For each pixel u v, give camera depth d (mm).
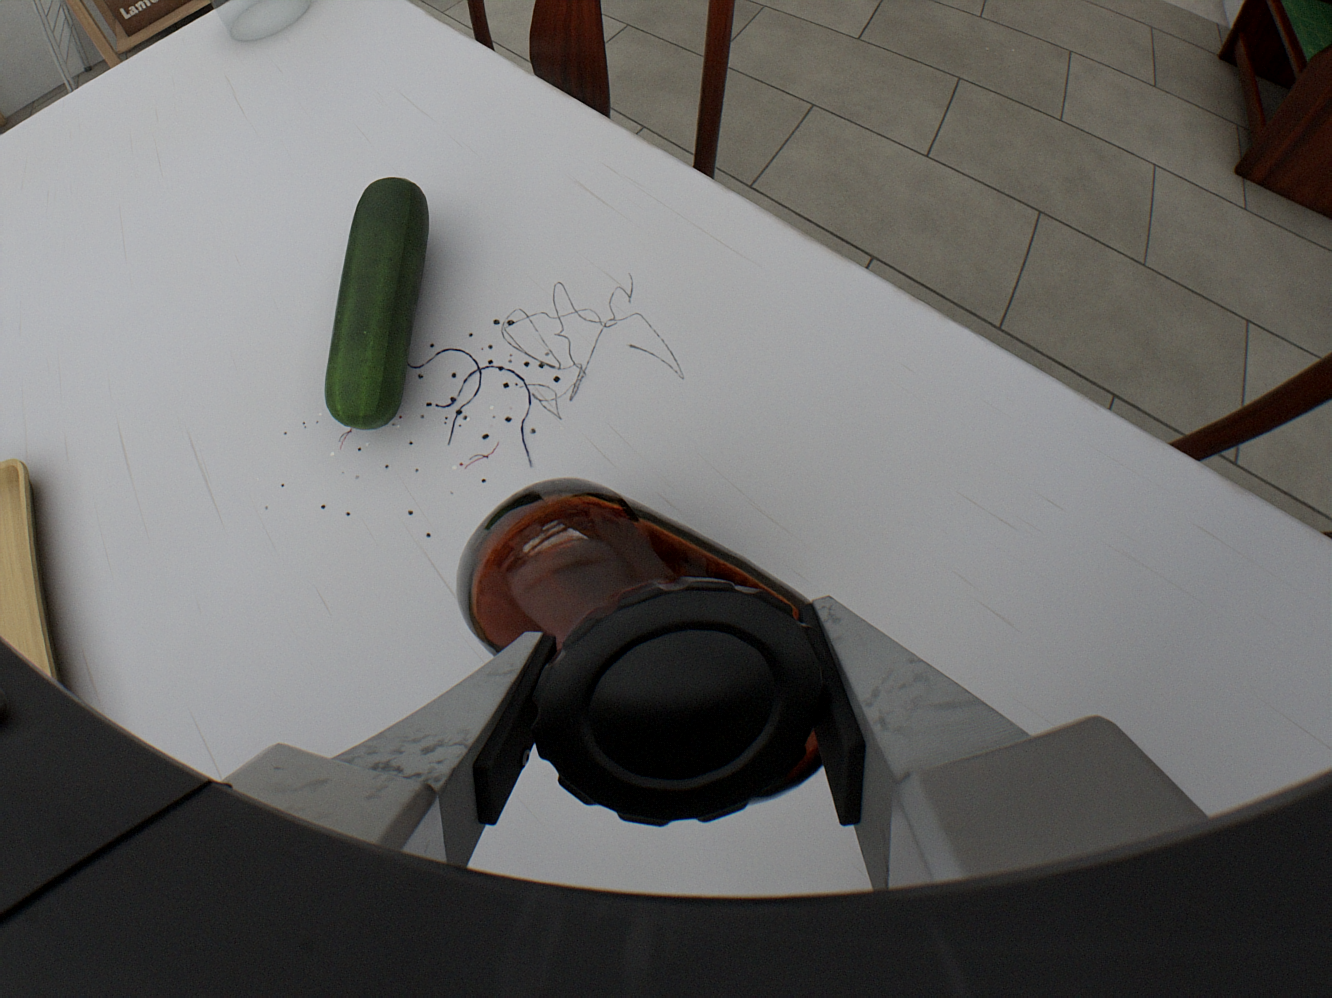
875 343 171
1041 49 827
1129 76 598
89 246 400
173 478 215
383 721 91
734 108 1150
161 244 384
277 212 384
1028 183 631
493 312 269
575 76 629
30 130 617
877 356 166
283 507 195
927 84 950
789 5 1364
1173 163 387
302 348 279
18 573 150
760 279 228
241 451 227
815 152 960
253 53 607
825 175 906
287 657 123
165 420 249
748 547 123
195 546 178
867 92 1018
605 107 610
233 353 285
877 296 189
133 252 383
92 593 148
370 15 599
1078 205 519
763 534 125
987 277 559
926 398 135
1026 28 898
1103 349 301
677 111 1210
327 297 308
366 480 202
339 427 231
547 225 308
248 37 646
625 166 325
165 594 152
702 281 241
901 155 851
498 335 256
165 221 406
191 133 506
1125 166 484
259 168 433
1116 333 299
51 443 238
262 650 126
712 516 142
